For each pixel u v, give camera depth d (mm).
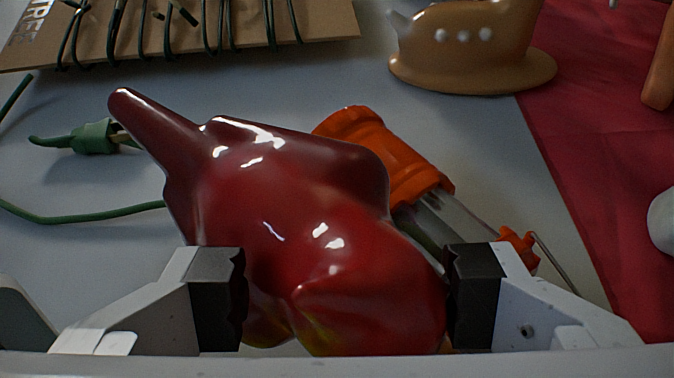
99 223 317
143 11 421
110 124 356
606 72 414
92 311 277
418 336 98
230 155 141
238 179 128
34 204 327
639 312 272
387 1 487
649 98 372
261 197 123
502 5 360
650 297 278
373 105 387
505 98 392
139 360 66
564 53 431
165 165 153
